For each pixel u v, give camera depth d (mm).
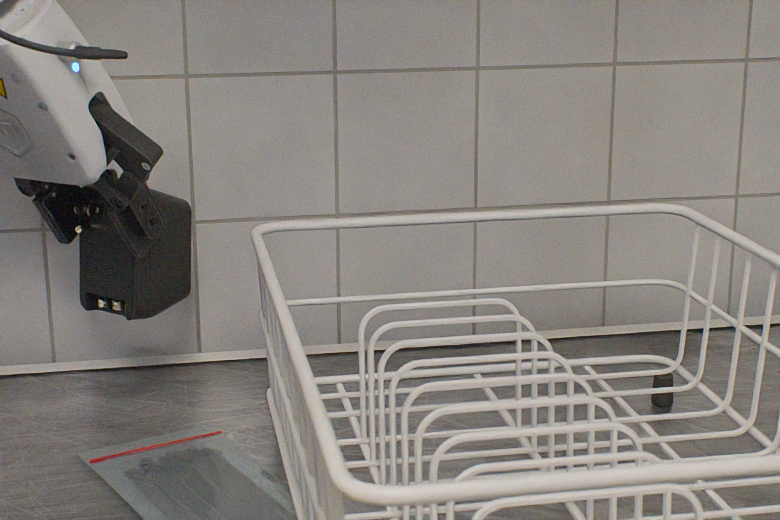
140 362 873
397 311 900
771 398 811
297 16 832
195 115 837
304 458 545
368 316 681
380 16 842
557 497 457
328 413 730
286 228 758
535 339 637
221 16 824
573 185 899
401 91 858
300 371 510
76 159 688
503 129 878
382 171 871
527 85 873
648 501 669
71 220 789
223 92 837
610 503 562
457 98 867
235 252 867
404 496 402
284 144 853
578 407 798
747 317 952
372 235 882
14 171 726
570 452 619
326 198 869
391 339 905
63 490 687
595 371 861
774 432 757
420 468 542
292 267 877
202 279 868
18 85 660
